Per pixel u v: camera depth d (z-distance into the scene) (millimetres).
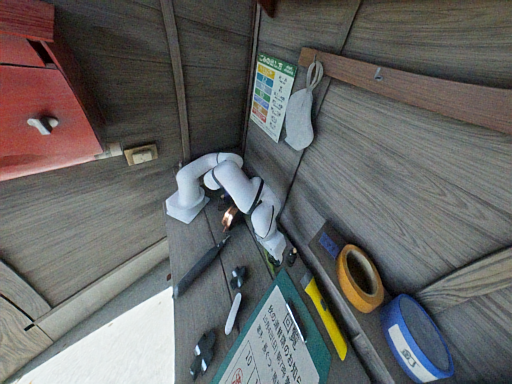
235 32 680
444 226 347
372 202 448
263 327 549
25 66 333
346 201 508
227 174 512
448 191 333
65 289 801
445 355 346
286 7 563
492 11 269
